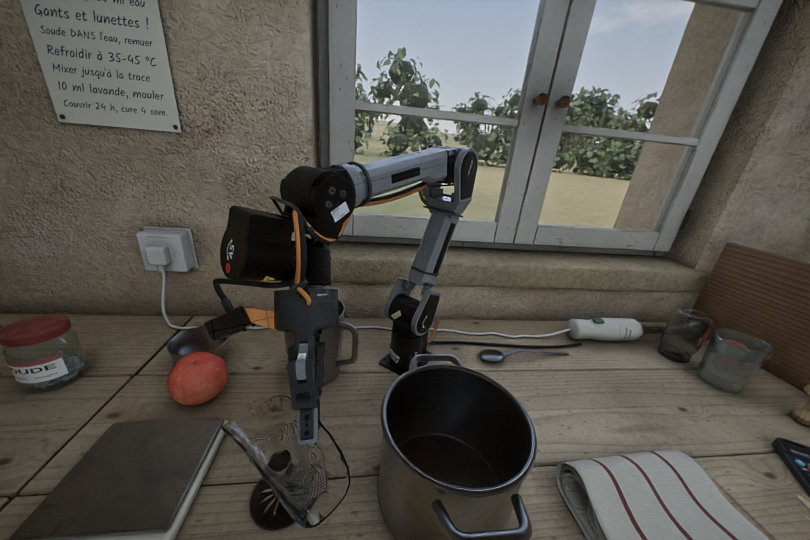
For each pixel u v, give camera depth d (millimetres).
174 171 631
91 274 693
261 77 583
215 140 610
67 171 608
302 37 566
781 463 493
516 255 876
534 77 713
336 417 501
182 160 619
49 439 427
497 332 783
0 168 589
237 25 546
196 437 425
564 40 690
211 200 662
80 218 642
